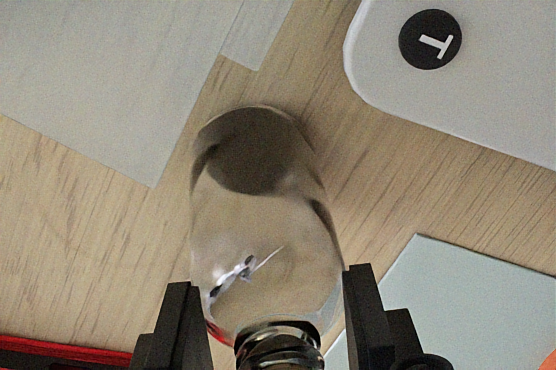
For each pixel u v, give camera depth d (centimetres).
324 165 23.6
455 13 18.9
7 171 22.5
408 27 18.7
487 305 28.4
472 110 20.8
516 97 20.6
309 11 20.4
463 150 23.8
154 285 26.0
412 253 26.2
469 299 28.1
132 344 27.8
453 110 20.7
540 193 25.4
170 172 23.2
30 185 22.9
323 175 23.9
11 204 23.2
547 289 28.3
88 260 25.0
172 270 25.7
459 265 26.8
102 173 22.9
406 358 13.1
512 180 24.9
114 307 26.5
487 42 19.5
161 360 13.5
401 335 14.9
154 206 23.9
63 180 22.9
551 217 26.1
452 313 28.4
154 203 23.8
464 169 24.3
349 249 25.9
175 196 23.7
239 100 21.9
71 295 25.9
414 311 28.1
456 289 27.6
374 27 18.9
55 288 25.7
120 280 25.7
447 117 20.8
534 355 30.9
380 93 20.1
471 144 23.7
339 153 23.4
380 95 20.2
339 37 20.9
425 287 27.3
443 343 29.5
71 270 25.2
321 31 20.8
